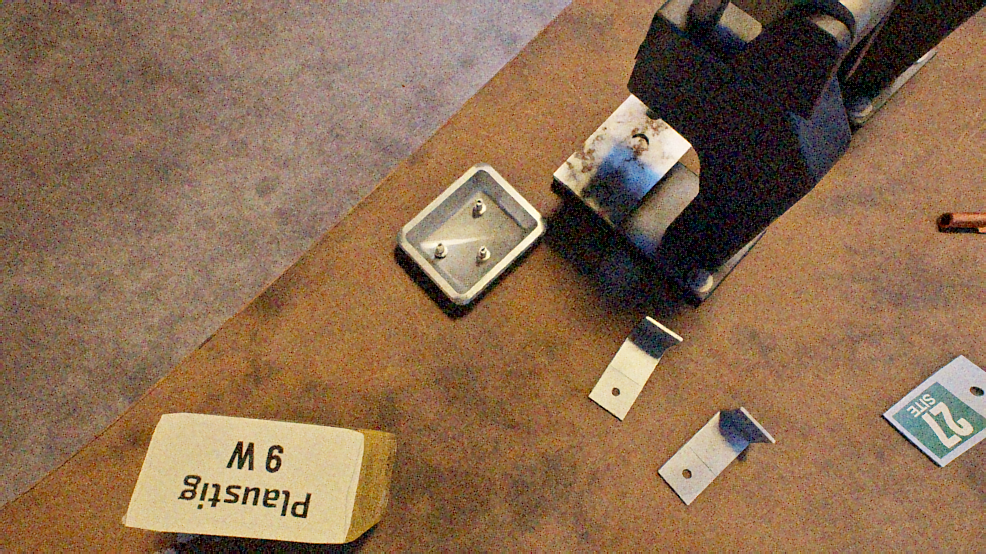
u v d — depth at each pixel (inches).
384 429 17.72
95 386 53.60
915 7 17.65
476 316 18.69
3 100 61.21
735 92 12.23
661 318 18.67
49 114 60.96
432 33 64.08
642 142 17.51
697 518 17.05
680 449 17.45
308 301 18.83
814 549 16.87
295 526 12.69
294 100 61.75
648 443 17.61
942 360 18.34
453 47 63.60
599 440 17.63
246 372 18.20
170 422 13.30
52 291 56.01
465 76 62.61
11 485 51.56
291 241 57.41
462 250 19.19
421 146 20.41
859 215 19.64
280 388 18.06
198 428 13.26
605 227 19.36
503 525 16.98
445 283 17.97
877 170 20.08
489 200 19.69
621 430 17.71
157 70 62.59
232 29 64.07
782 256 19.25
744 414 16.35
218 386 18.09
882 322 18.65
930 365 18.29
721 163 14.22
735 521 17.03
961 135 20.37
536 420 17.78
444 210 19.13
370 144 60.37
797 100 11.29
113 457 17.55
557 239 19.42
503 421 17.77
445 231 19.38
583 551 16.80
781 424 17.78
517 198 18.77
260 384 18.10
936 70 21.03
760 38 10.87
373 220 19.61
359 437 13.18
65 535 17.04
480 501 17.15
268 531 12.68
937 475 17.46
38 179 59.06
